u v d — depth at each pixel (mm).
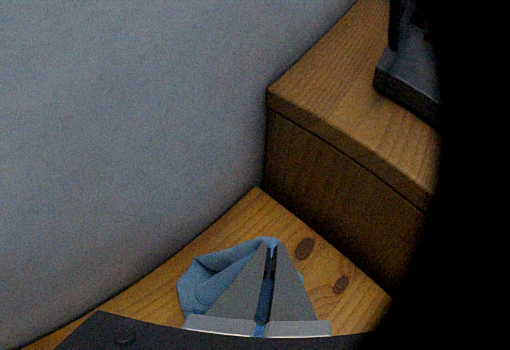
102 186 235
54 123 192
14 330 276
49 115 188
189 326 89
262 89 285
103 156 222
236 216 340
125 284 324
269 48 264
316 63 278
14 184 197
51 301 276
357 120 207
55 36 168
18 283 242
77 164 214
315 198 279
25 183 201
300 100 251
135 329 83
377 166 180
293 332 70
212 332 83
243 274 122
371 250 208
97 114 204
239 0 220
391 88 193
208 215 339
